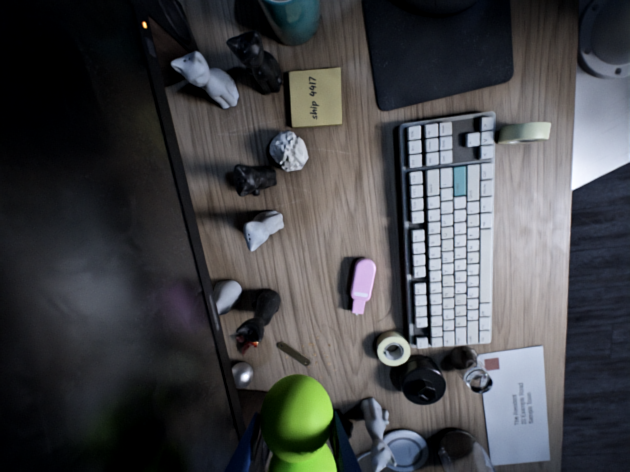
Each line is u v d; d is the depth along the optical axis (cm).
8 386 10.2
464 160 38.3
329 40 38.2
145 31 21.3
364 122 40.1
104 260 15.1
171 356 19.5
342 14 37.4
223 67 40.0
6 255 10.7
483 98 38.1
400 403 49.6
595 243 111.1
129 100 18.7
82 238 13.9
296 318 47.7
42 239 12.1
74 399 12.5
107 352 14.5
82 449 12.6
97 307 14.3
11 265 10.8
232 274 46.9
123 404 15.0
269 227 38.4
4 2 11.8
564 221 40.7
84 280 13.8
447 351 46.7
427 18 36.4
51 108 13.2
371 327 46.9
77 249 13.6
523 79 37.3
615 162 42.2
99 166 15.5
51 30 13.8
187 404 20.6
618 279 113.3
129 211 17.3
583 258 112.7
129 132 18.3
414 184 39.5
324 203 43.0
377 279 45.0
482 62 37.0
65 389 12.2
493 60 36.8
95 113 15.8
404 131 38.2
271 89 39.0
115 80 17.6
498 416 48.3
